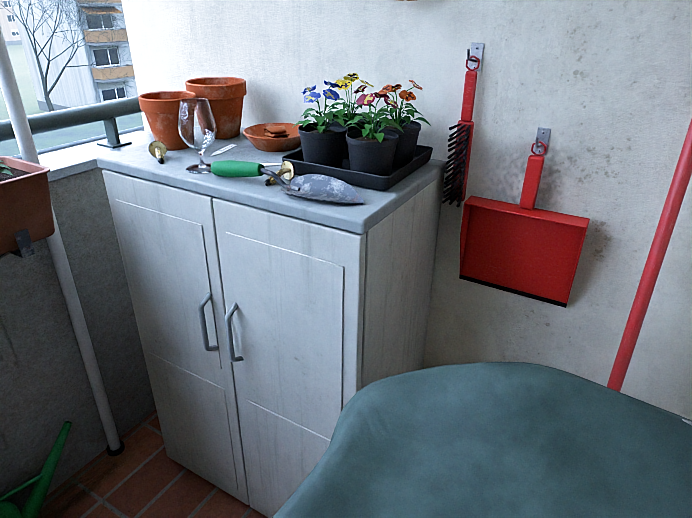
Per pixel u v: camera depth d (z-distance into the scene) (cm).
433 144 104.7
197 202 93.4
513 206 97.4
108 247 136.1
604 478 46.8
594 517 43.8
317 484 48.6
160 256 106.3
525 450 49.3
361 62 105.6
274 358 100.1
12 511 117.2
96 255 133.4
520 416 51.7
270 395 106.5
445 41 95.1
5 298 115.3
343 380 92.4
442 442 52.1
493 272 106.9
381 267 86.9
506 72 91.8
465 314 117.7
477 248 106.6
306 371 96.5
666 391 100.4
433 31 95.5
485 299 113.3
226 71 125.3
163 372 126.2
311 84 114.1
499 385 54.8
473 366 58.9
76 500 137.3
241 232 90.5
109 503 136.6
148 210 101.8
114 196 106.6
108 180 105.4
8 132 110.6
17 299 117.8
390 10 98.1
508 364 56.9
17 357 121.3
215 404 119.3
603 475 47.0
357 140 85.7
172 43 130.8
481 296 113.5
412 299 107.0
